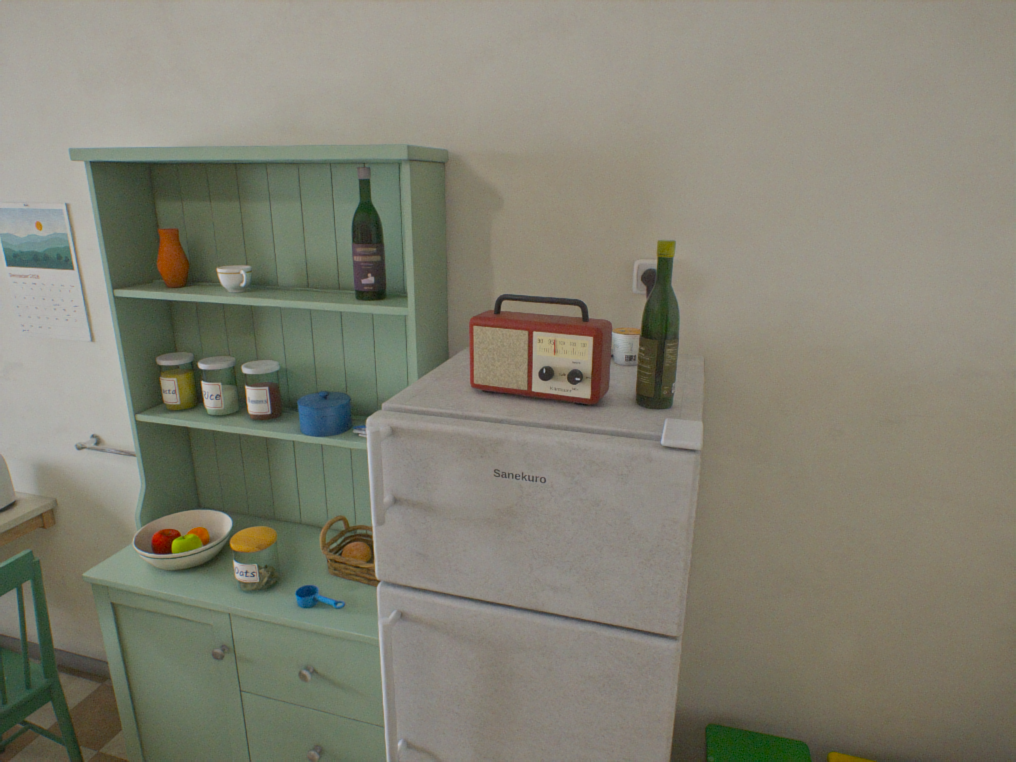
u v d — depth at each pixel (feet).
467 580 3.745
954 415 4.652
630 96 4.666
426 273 4.986
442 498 3.634
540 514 3.485
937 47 4.084
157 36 5.590
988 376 4.521
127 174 5.660
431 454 3.573
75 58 5.883
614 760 3.810
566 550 3.502
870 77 4.228
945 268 4.411
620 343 4.594
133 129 5.920
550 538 3.509
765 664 5.632
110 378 6.861
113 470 7.237
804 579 5.315
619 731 3.740
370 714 5.221
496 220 5.200
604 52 4.633
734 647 5.670
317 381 6.000
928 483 4.832
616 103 4.705
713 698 5.875
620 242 4.974
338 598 5.383
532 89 4.842
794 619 5.438
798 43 4.287
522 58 4.800
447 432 3.507
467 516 3.621
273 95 5.440
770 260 4.708
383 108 5.205
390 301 5.131
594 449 3.292
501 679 3.879
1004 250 4.286
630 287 5.048
